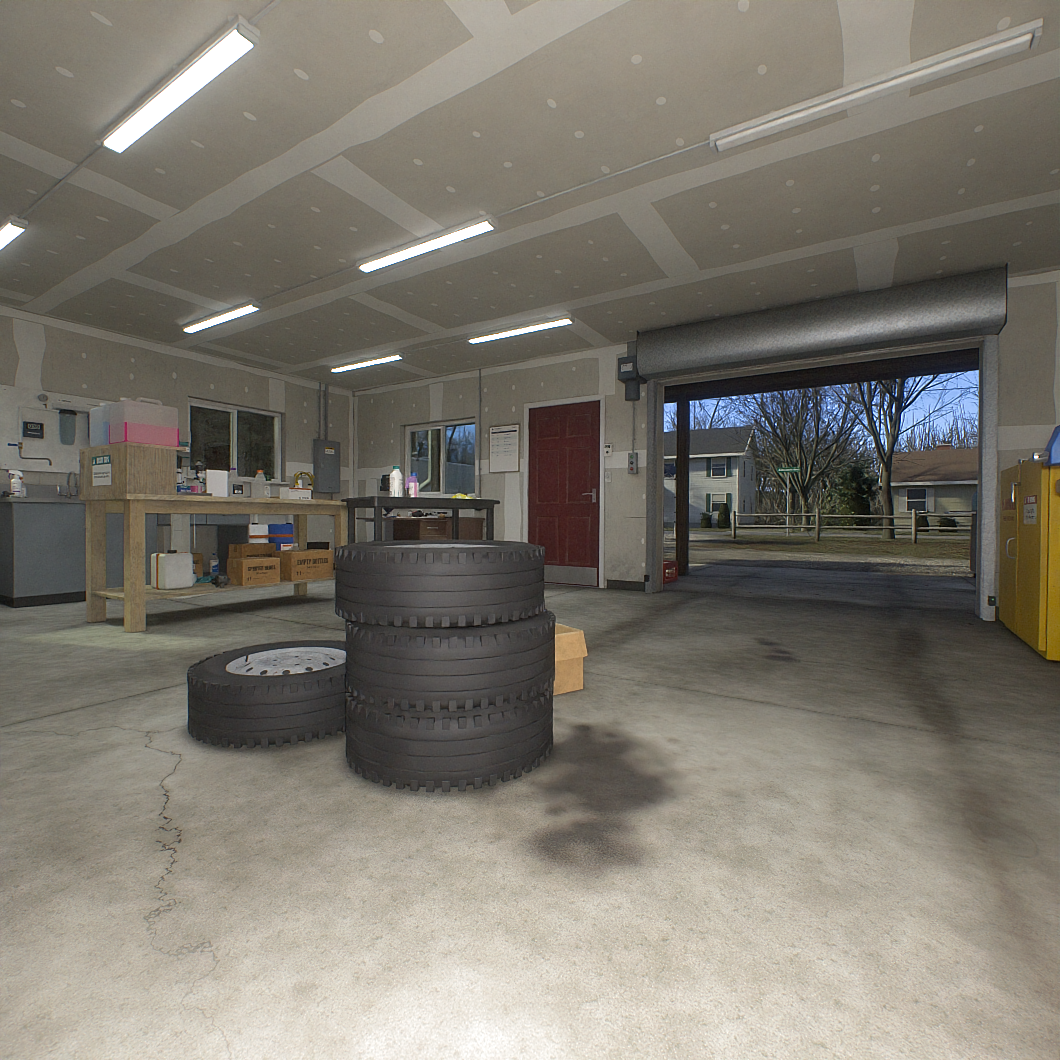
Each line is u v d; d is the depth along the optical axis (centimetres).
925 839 128.7
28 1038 77.9
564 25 202.5
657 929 100.2
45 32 205.2
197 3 193.8
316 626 376.0
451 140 265.5
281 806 142.2
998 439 414.2
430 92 235.2
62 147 270.3
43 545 450.5
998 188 299.8
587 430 599.9
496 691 150.2
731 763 168.8
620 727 197.7
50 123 253.5
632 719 205.6
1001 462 413.4
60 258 388.1
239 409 665.6
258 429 1362.4
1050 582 286.6
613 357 582.1
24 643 319.6
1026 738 188.4
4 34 205.9
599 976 89.8
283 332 545.1
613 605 474.1
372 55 216.2
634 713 211.9
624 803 144.9
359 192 308.5
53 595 461.9
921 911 104.8
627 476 574.7
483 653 148.4
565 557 615.1
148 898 107.3
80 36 207.1
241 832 130.3
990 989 87.2
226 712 175.4
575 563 609.2
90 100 239.5
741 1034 79.6
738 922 102.0
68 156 277.2
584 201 316.5
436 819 136.7
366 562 151.1
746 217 332.0
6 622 381.5
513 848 124.8
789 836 129.9
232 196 312.5
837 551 1316.1
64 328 512.0
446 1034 79.5
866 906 106.3
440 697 146.1
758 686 246.7
